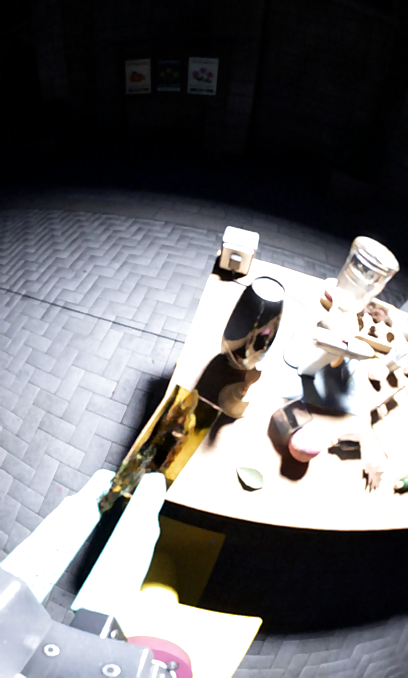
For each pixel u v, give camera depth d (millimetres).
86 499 104
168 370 1430
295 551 829
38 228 2354
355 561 730
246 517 370
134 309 1687
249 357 454
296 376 543
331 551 798
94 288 1800
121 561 63
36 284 1827
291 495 390
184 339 1558
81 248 2101
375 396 509
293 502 381
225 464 434
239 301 402
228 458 441
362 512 347
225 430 474
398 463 399
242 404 466
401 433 443
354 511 352
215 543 876
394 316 632
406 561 631
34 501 945
